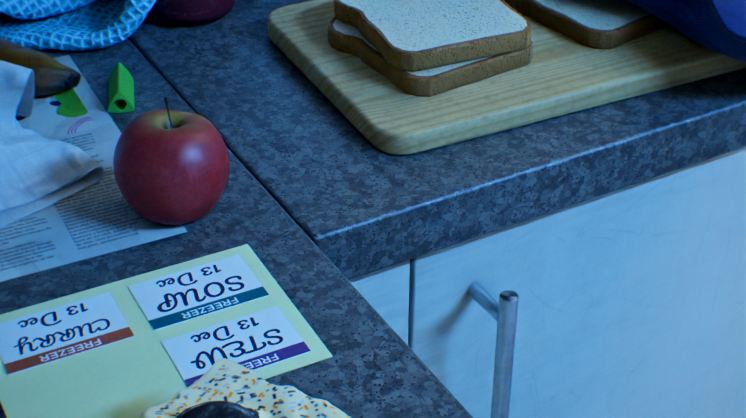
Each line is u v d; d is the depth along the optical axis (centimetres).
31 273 67.3
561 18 87.2
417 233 74.1
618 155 79.6
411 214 73.1
